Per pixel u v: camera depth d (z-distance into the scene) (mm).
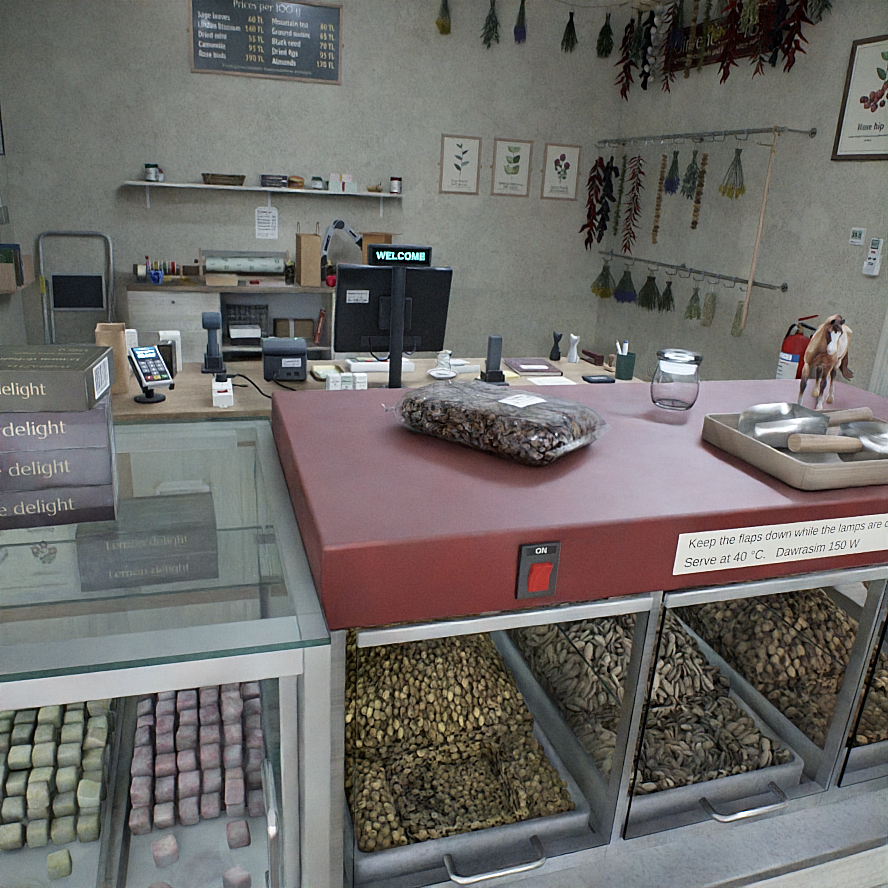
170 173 4853
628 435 962
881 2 3396
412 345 2486
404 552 649
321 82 4926
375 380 2562
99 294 4866
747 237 4360
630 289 5357
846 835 924
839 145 3674
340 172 5163
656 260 5263
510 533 675
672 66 4955
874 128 3471
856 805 973
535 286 5863
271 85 4860
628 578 733
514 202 5595
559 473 817
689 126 4826
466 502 727
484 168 5447
